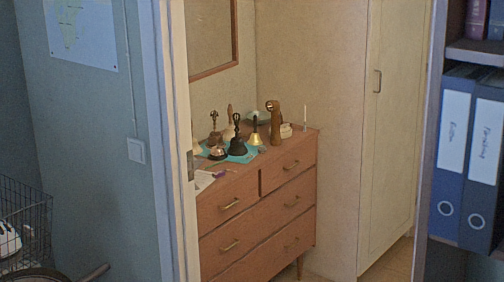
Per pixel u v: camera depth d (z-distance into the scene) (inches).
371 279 128.71
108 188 93.90
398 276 129.37
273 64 120.84
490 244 45.71
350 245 123.10
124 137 87.83
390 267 132.31
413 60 122.50
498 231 46.64
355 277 124.85
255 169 104.11
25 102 99.20
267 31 119.28
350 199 119.68
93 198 97.11
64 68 91.33
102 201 95.89
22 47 96.18
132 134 86.57
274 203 111.19
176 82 80.21
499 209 45.47
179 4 78.35
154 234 90.55
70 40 88.41
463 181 46.05
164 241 88.85
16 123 98.74
